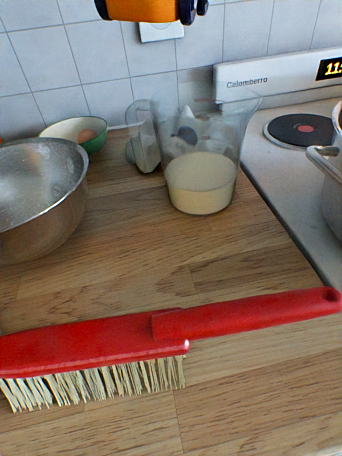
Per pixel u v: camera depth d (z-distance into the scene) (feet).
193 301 0.938
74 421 0.715
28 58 1.641
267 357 0.788
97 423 0.708
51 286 1.035
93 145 1.570
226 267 1.029
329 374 0.744
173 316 0.665
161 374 0.735
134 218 1.276
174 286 0.988
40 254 1.009
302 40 1.873
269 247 1.082
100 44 1.664
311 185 1.343
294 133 1.687
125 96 1.895
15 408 0.740
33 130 1.929
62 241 1.055
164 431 0.684
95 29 1.610
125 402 0.737
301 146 1.584
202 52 1.803
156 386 0.752
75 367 0.641
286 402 0.706
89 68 1.739
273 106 2.040
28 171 1.311
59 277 1.063
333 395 0.708
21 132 1.922
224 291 0.956
